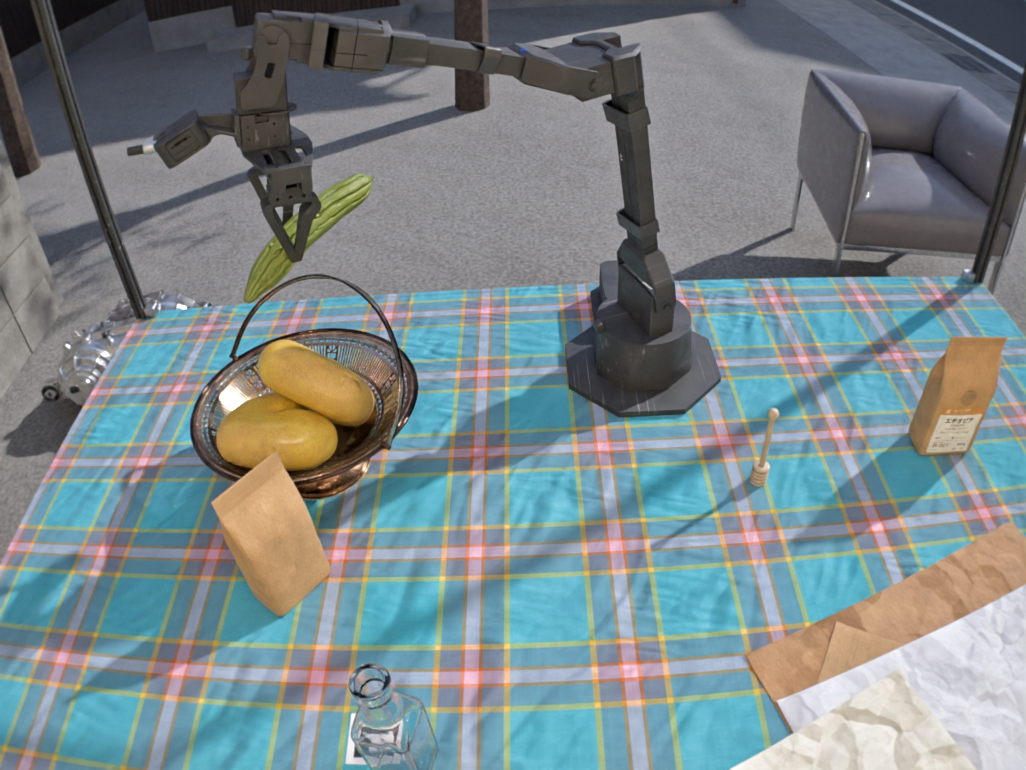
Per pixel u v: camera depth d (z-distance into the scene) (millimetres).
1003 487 793
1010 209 2197
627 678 660
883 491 808
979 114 2324
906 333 1035
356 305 1158
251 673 676
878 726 587
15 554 790
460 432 926
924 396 826
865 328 1049
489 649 692
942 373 789
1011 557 713
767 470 814
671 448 885
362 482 868
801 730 597
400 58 623
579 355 1016
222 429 746
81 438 950
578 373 987
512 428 926
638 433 908
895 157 2482
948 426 809
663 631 696
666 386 950
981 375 768
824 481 828
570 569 760
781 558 750
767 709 622
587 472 863
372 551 790
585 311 1111
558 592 739
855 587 713
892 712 596
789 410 923
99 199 1025
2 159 2486
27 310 2646
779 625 689
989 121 2267
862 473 832
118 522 830
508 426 930
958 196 2289
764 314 1086
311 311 1153
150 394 1017
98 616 725
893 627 669
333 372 751
